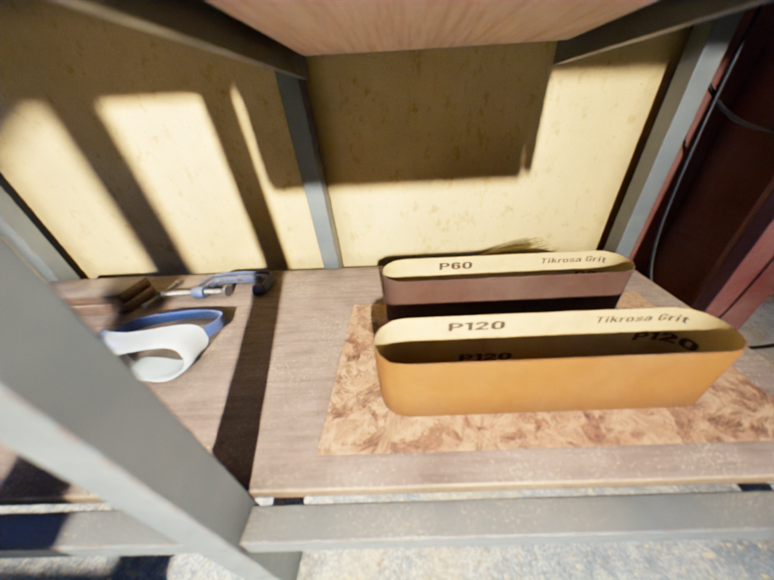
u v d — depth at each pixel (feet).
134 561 1.270
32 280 0.400
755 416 1.014
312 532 0.840
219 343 1.496
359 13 0.764
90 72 1.638
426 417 1.074
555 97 1.731
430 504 0.885
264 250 2.320
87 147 1.865
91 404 0.466
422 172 1.978
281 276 2.096
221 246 2.295
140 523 0.880
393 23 0.867
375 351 0.973
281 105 1.741
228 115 1.769
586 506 0.861
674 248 2.149
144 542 0.840
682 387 0.987
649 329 1.152
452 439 0.997
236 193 2.049
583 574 1.165
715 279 1.701
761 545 1.213
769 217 1.475
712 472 0.874
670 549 1.216
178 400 1.200
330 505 0.896
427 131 1.831
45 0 1.465
